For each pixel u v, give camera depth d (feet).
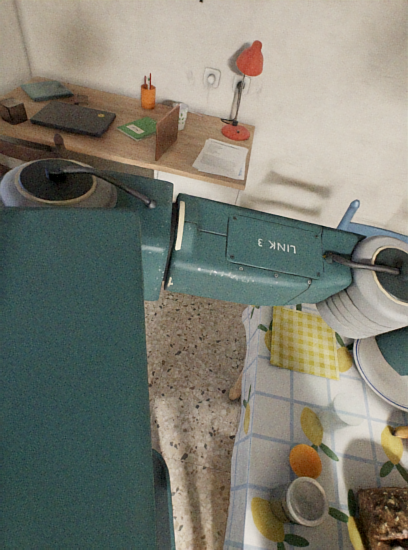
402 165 5.817
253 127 5.664
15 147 3.499
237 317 5.919
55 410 0.360
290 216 7.147
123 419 0.366
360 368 2.707
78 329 0.429
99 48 5.240
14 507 0.300
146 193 0.934
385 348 1.110
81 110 4.954
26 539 0.286
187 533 3.781
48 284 0.468
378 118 5.294
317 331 2.961
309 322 3.014
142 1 4.660
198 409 4.742
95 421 0.360
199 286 0.984
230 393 4.773
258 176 6.530
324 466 2.234
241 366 5.297
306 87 5.140
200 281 0.946
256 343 2.878
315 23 4.502
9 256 0.490
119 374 0.399
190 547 3.701
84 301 0.459
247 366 2.959
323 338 2.921
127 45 5.135
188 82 5.401
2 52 4.941
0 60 4.942
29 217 0.550
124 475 0.331
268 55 4.899
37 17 5.047
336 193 6.500
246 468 2.207
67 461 0.331
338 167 6.071
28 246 0.508
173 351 5.286
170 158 4.583
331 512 2.060
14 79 5.344
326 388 2.621
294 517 1.680
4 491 0.306
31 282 0.465
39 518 0.298
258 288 0.953
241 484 2.220
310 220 7.130
